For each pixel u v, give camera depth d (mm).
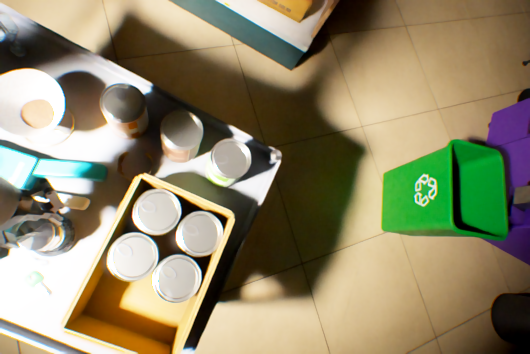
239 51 1717
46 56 622
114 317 554
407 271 1702
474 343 1718
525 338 1610
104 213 590
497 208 1349
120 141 625
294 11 1485
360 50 1938
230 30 1678
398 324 1624
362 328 1570
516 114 1866
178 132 565
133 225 594
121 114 547
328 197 1672
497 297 1808
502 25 2349
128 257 498
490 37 2284
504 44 2309
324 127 1755
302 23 1544
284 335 1466
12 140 576
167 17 1649
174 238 608
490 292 1815
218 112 1611
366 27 1991
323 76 1825
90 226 580
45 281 544
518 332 1635
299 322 1496
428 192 1400
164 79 1574
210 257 572
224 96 1638
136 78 639
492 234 1339
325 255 1602
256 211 644
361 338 1558
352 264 1627
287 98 1732
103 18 1559
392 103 1916
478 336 1733
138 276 495
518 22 2406
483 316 1769
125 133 596
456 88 2085
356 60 1913
